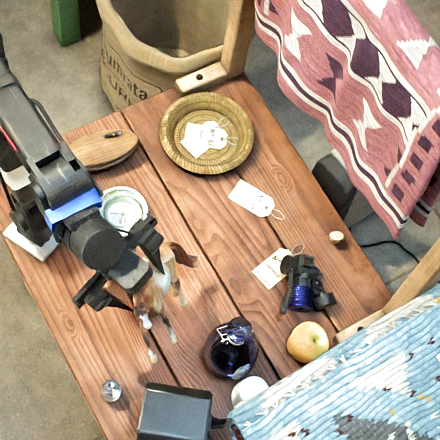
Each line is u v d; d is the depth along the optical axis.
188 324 1.559
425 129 1.185
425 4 2.573
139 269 1.248
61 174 1.201
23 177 1.424
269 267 1.618
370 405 1.125
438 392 1.142
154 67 1.911
